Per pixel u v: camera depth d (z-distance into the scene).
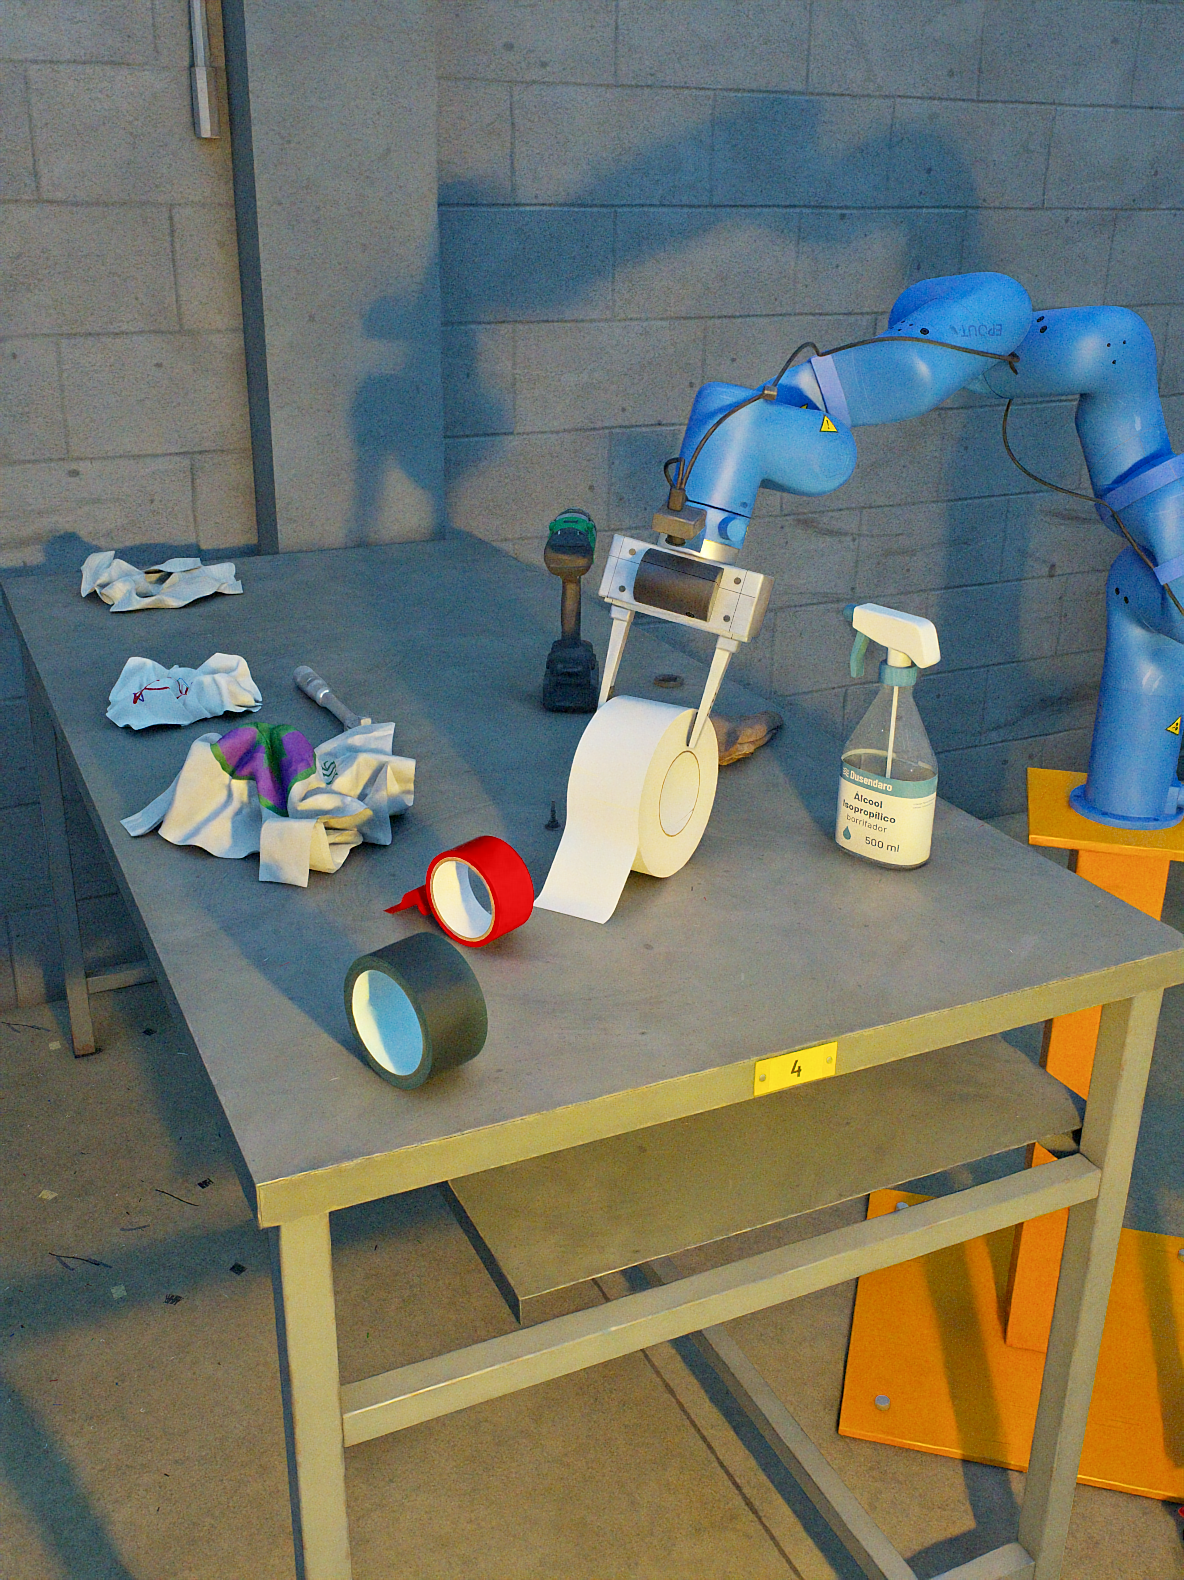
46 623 2.120
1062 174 3.134
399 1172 0.987
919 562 3.323
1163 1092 2.574
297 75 2.304
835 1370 1.961
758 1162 1.301
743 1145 1.324
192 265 2.474
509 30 2.560
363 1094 1.037
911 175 2.984
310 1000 1.155
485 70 2.566
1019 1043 2.716
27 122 2.303
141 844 1.421
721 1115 1.366
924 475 3.248
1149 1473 1.794
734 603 1.287
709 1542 1.710
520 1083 1.052
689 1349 1.993
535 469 2.858
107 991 2.850
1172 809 1.699
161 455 2.557
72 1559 1.679
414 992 0.998
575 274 2.759
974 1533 1.726
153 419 2.531
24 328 2.400
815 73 2.824
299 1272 0.998
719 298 2.898
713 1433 1.859
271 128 2.314
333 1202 0.972
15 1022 2.742
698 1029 1.122
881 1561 1.513
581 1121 1.038
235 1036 1.105
